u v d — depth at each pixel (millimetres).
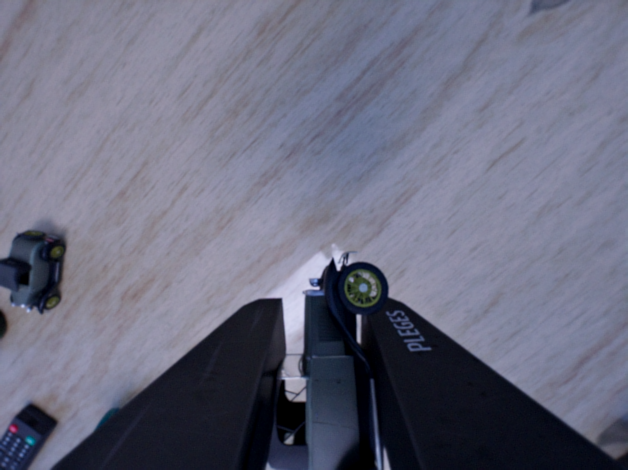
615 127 197
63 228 249
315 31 203
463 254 223
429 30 196
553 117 199
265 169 224
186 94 219
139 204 239
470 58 197
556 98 197
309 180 223
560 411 240
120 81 222
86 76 223
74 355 274
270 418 66
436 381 54
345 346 77
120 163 234
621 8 184
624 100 193
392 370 57
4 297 269
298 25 203
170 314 255
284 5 202
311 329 79
